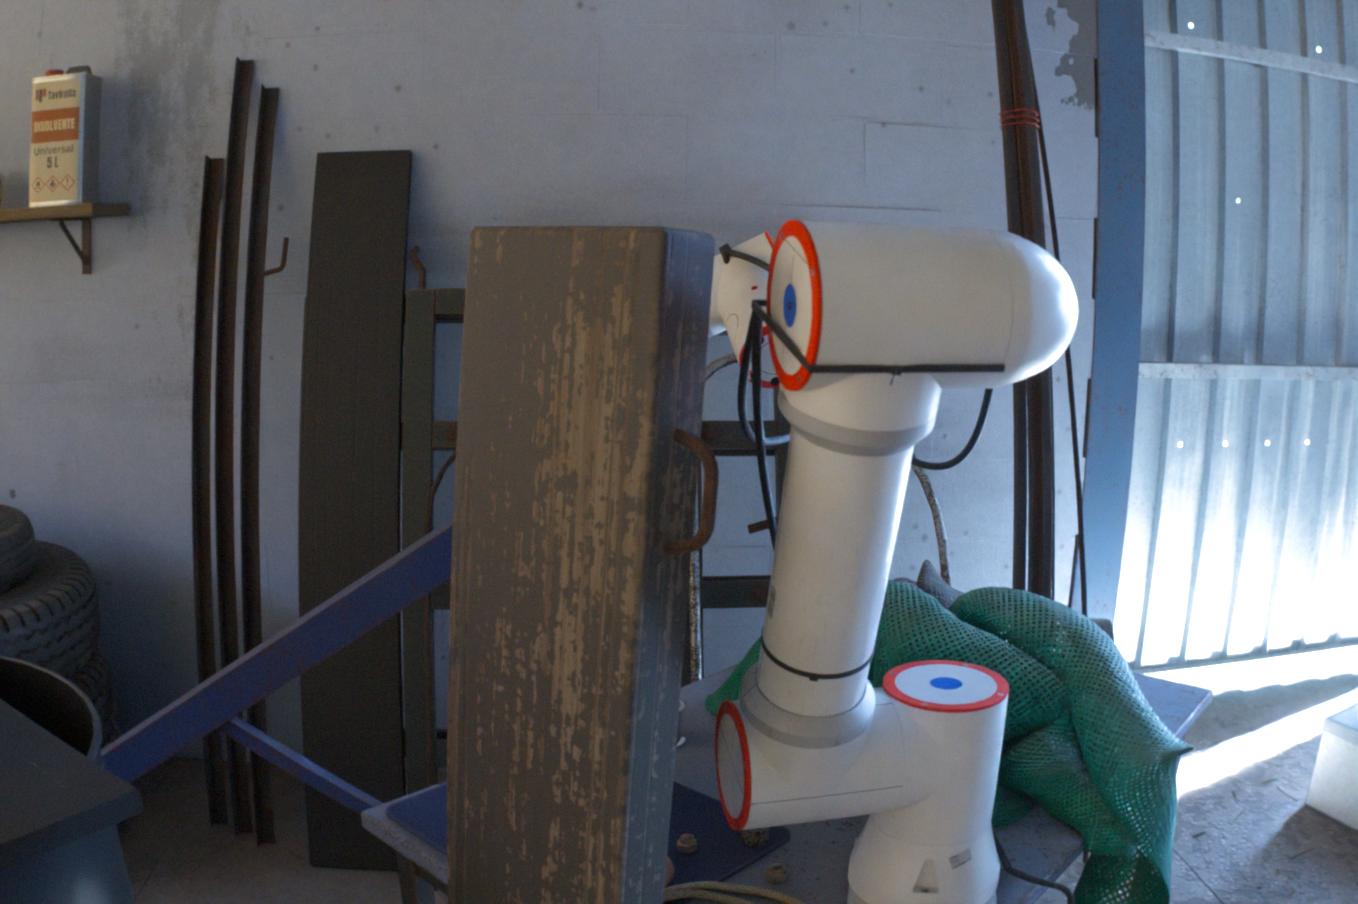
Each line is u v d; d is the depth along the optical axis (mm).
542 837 843
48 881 811
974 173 2570
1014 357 749
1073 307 774
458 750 912
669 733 810
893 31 2499
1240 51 2753
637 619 772
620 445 774
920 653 1172
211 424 2511
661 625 789
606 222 2519
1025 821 1128
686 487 791
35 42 2314
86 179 2252
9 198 2373
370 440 2330
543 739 837
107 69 2349
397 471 2326
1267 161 2859
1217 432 2968
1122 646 3049
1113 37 2541
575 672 811
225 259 2357
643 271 757
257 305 2358
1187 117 2812
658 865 820
